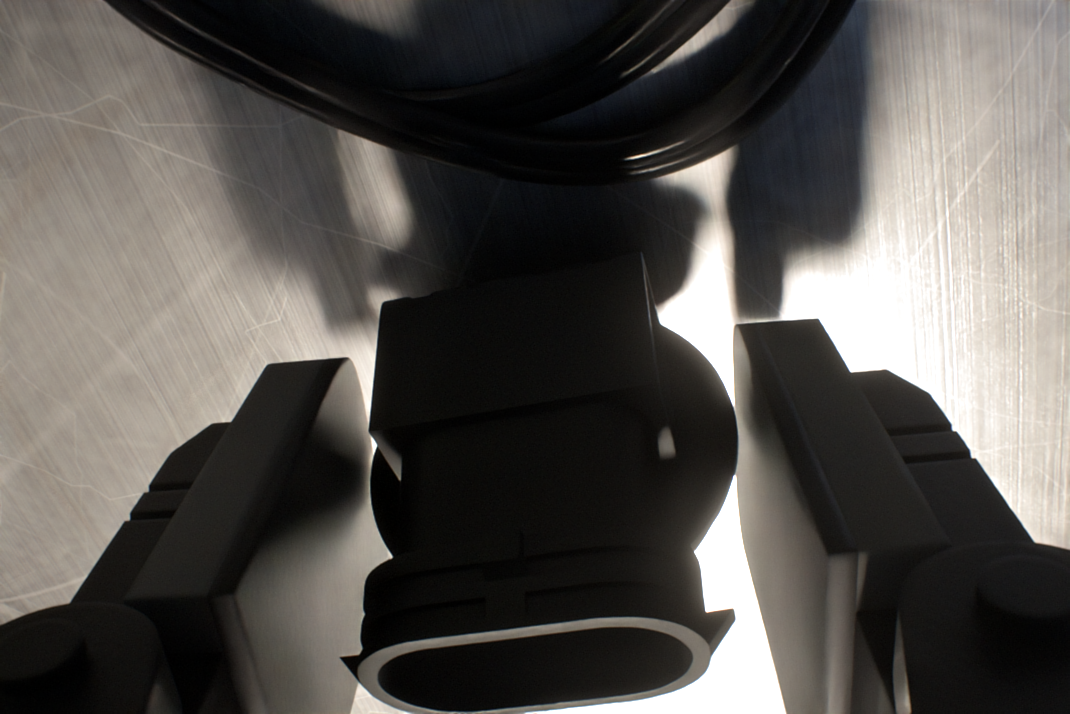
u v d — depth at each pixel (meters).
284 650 0.066
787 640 0.072
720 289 0.100
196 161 0.096
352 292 0.103
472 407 0.080
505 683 0.078
